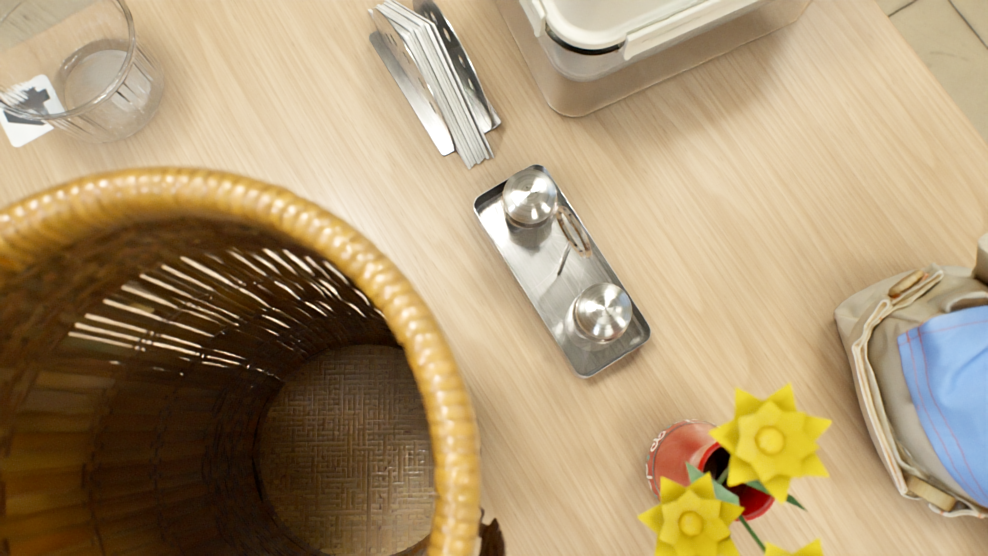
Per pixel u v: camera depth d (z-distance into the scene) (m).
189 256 0.295
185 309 0.352
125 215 0.223
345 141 0.583
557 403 0.543
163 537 0.384
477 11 0.604
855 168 0.576
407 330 0.204
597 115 0.586
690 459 0.441
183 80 0.595
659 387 0.544
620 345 0.550
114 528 0.346
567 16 0.448
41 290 0.255
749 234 0.566
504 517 0.528
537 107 0.588
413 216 0.571
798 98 0.587
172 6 0.607
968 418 0.438
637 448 0.536
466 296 0.559
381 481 0.524
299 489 0.524
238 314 0.399
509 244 0.565
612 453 0.536
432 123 0.583
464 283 0.561
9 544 0.276
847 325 0.517
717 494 0.353
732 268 0.561
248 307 0.395
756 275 0.560
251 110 0.589
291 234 0.219
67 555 0.306
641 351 0.550
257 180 0.215
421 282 0.561
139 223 0.247
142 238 0.261
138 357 0.352
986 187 0.572
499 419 0.541
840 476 0.531
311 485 0.524
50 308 0.268
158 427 0.397
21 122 0.588
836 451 0.535
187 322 0.368
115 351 0.330
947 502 0.471
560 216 0.449
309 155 0.581
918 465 0.484
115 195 0.213
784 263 0.562
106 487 0.349
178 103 0.591
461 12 0.604
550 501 0.529
